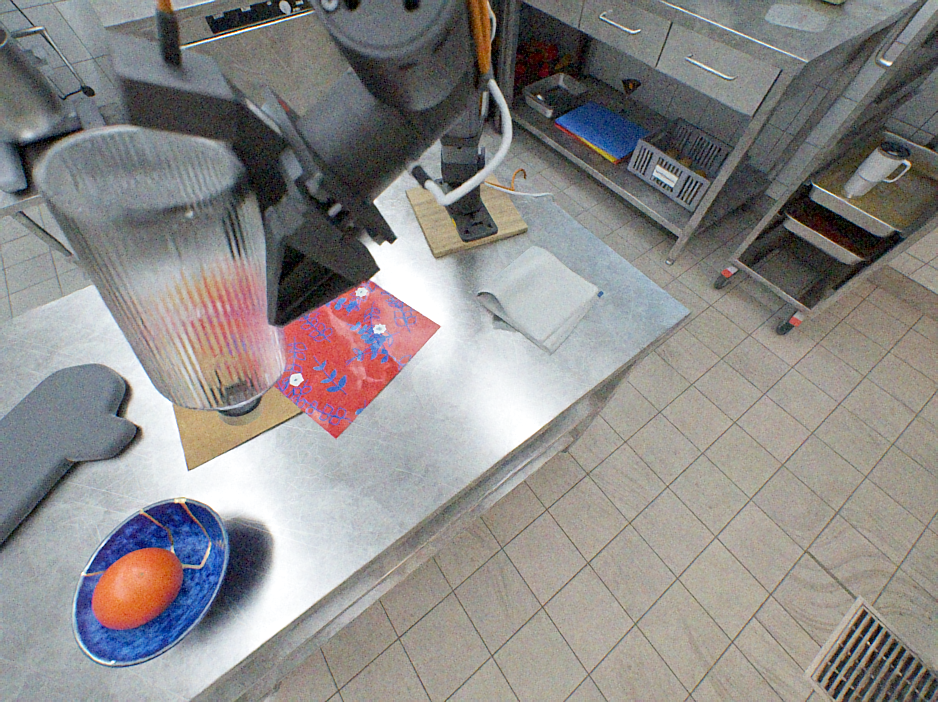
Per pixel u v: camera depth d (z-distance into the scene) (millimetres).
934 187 1440
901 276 1762
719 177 1508
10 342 656
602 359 637
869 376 1611
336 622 1029
